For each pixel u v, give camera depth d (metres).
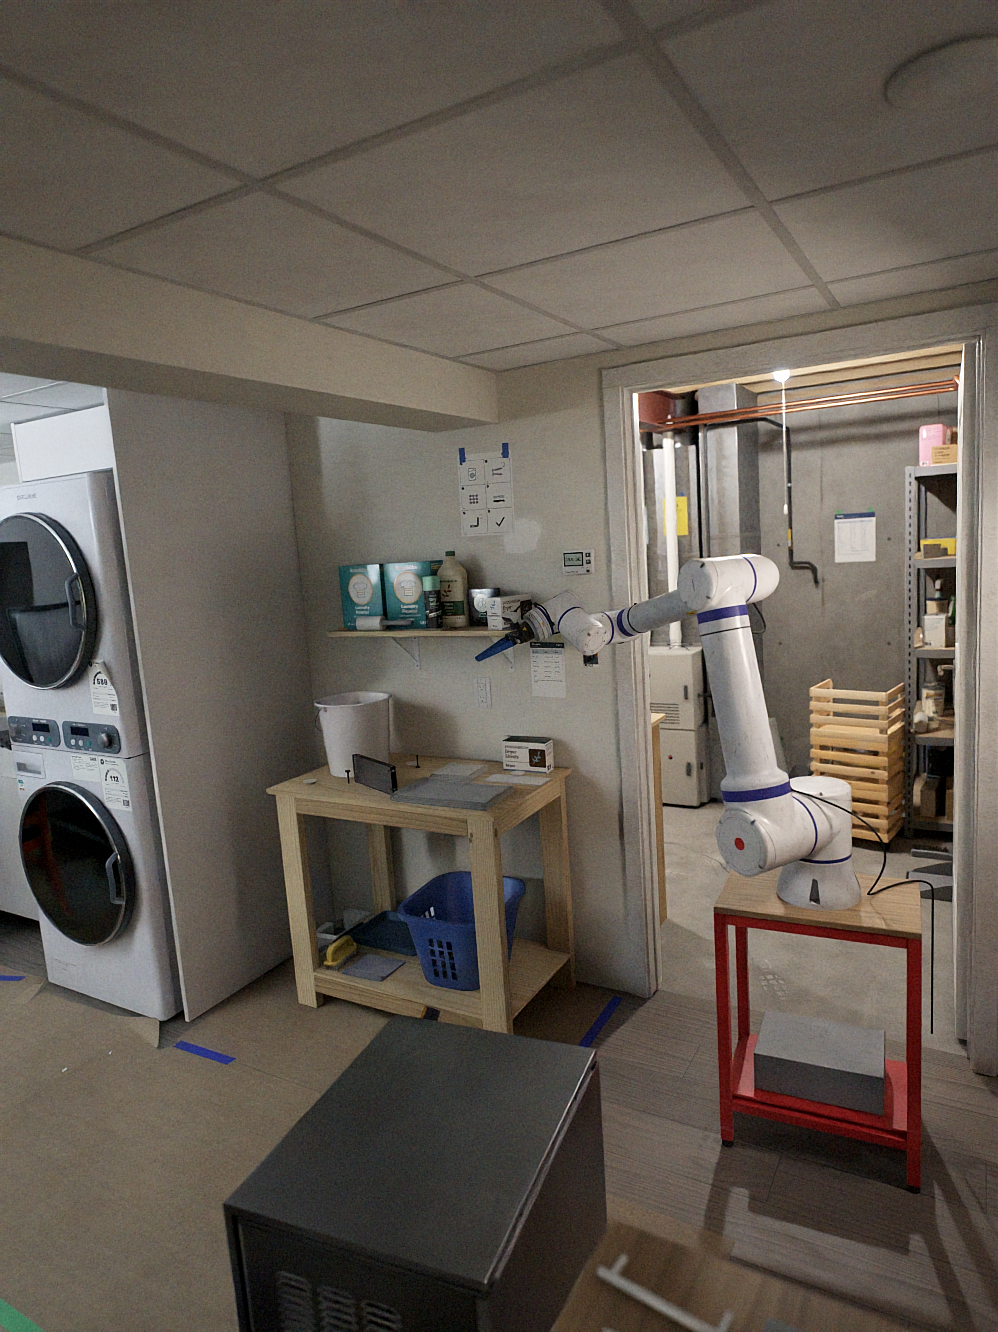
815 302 2.163
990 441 2.114
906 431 4.605
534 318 2.133
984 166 1.374
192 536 2.888
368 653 3.243
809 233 1.639
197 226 1.402
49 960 3.191
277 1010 2.944
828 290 2.048
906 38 0.989
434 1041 1.718
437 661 3.087
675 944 3.222
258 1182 1.363
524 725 2.945
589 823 2.879
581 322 2.205
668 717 4.727
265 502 3.180
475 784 2.662
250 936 3.145
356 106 1.057
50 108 1.014
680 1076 2.444
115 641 2.695
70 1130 2.387
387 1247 1.220
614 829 2.834
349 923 3.329
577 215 1.466
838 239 1.686
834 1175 2.037
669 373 2.485
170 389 1.901
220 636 3.001
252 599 3.130
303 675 3.372
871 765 4.662
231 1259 1.338
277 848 3.260
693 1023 2.701
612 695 2.759
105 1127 2.390
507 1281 1.215
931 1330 1.635
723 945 2.068
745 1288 0.925
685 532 4.791
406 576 2.937
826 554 4.910
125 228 1.390
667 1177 2.066
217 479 2.979
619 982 2.920
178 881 2.857
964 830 2.414
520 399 2.753
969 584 2.310
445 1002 2.664
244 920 3.118
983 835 2.265
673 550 4.772
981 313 2.081
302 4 0.854
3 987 3.240
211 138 1.112
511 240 1.567
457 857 3.186
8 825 3.554
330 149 1.165
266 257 1.569
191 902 2.906
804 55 1.010
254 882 3.158
